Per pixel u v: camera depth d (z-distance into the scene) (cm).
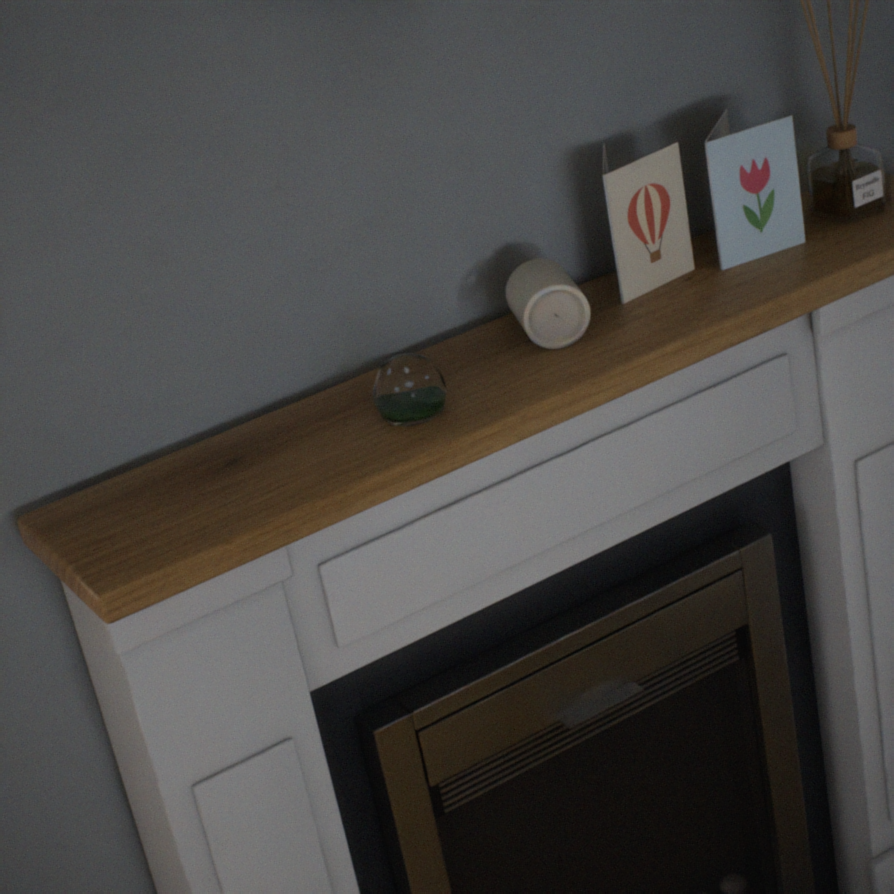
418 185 199.6
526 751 215.7
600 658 215.7
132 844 205.9
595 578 217.7
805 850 242.9
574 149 208.1
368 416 191.0
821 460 222.0
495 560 200.2
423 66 195.8
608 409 202.7
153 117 182.8
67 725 197.6
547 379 191.2
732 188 204.3
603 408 202.3
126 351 188.5
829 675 237.6
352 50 191.2
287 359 197.9
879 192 212.6
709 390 208.2
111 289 185.8
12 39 173.8
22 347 183.0
